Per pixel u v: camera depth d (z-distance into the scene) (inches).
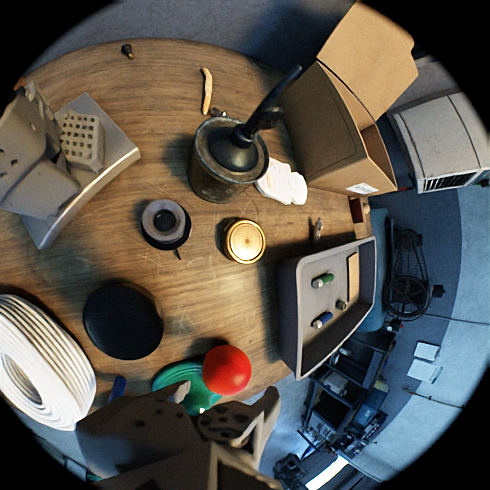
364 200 13.47
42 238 2.59
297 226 8.08
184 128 5.31
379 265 36.68
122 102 3.90
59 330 2.77
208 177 4.07
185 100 5.20
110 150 3.56
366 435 28.05
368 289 10.93
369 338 52.92
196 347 5.66
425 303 21.79
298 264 5.44
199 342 5.72
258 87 7.12
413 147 9.42
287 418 61.39
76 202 3.26
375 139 8.80
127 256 4.61
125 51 2.76
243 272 6.60
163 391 2.52
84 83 2.53
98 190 3.91
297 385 60.97
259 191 6.85
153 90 4.44
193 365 5.24
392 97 4.90
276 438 59.94
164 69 4.43
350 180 7.23
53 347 2.17
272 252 7.29
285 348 6.94
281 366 7.88
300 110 6.54
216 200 5.56
